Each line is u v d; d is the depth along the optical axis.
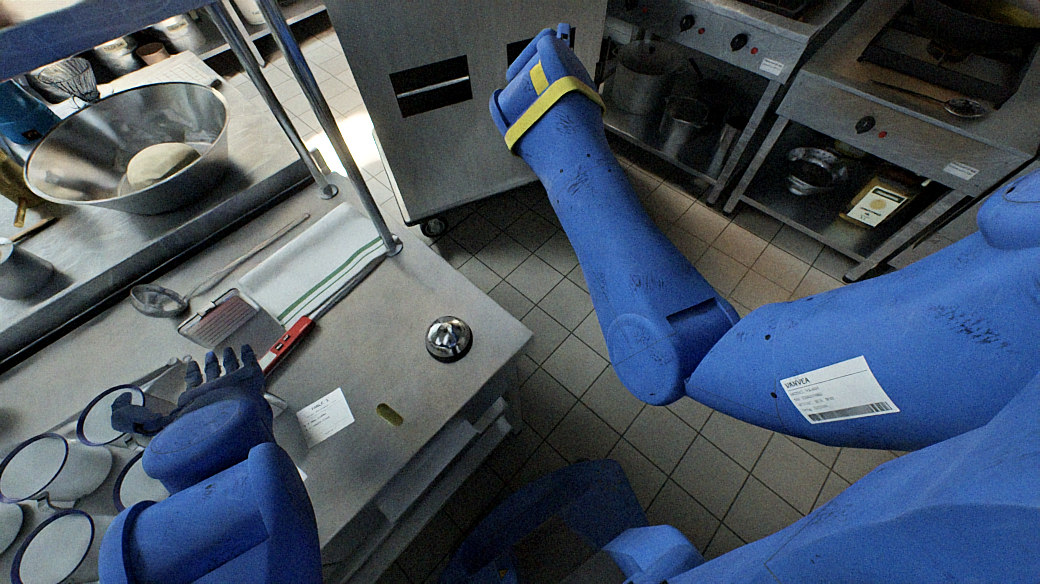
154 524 0.242
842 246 1.643
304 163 0.821
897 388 0.178
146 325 0.734
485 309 0.737
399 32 1.114
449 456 0.698
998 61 1.311
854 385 0.194
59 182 0.816
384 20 1.076
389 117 1.299
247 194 0.849
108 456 0.604
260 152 0.977
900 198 1.521
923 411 0.173
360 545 0.880
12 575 0.473
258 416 0.324
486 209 2.000
